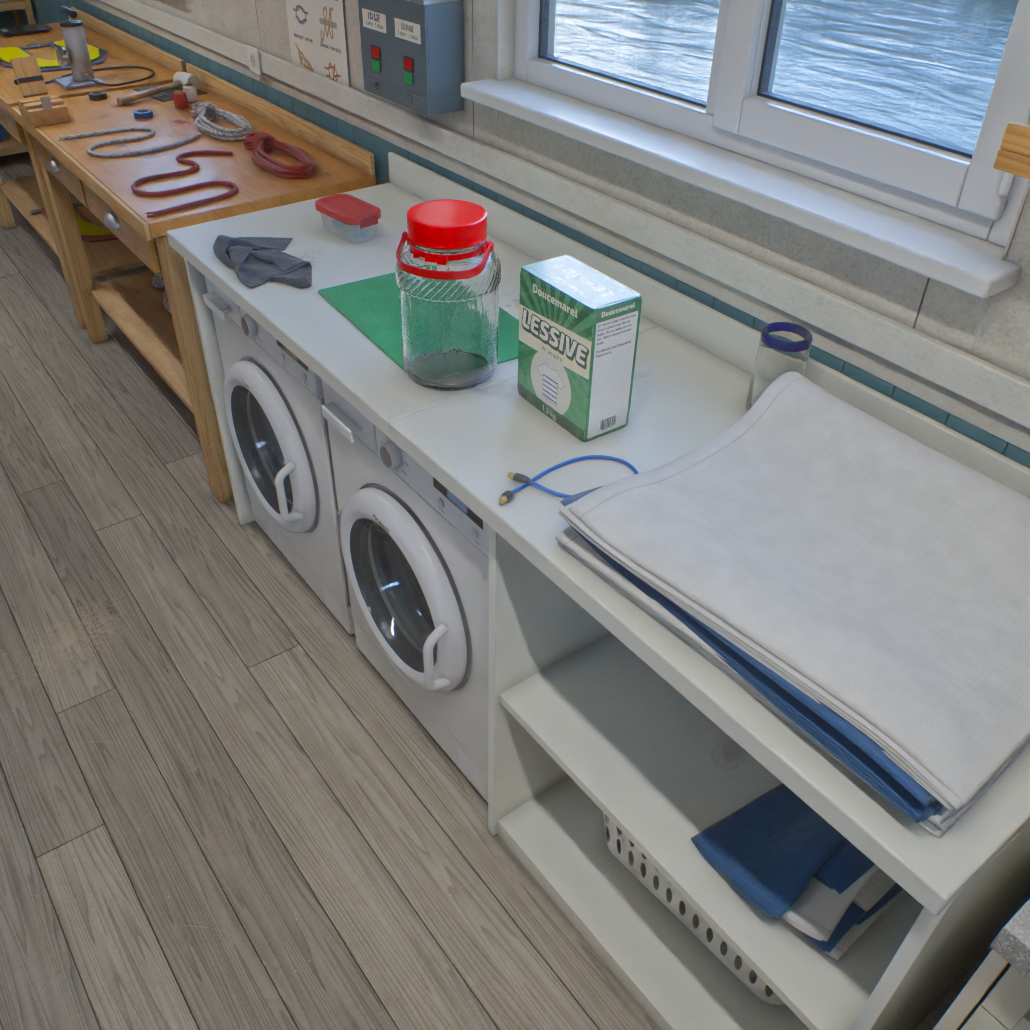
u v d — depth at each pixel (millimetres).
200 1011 1632
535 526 1308
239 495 2675
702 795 1496
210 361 2398
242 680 2259
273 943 1737
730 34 1496
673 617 1130
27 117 2909
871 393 1470
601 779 1518
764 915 1333
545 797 1953
